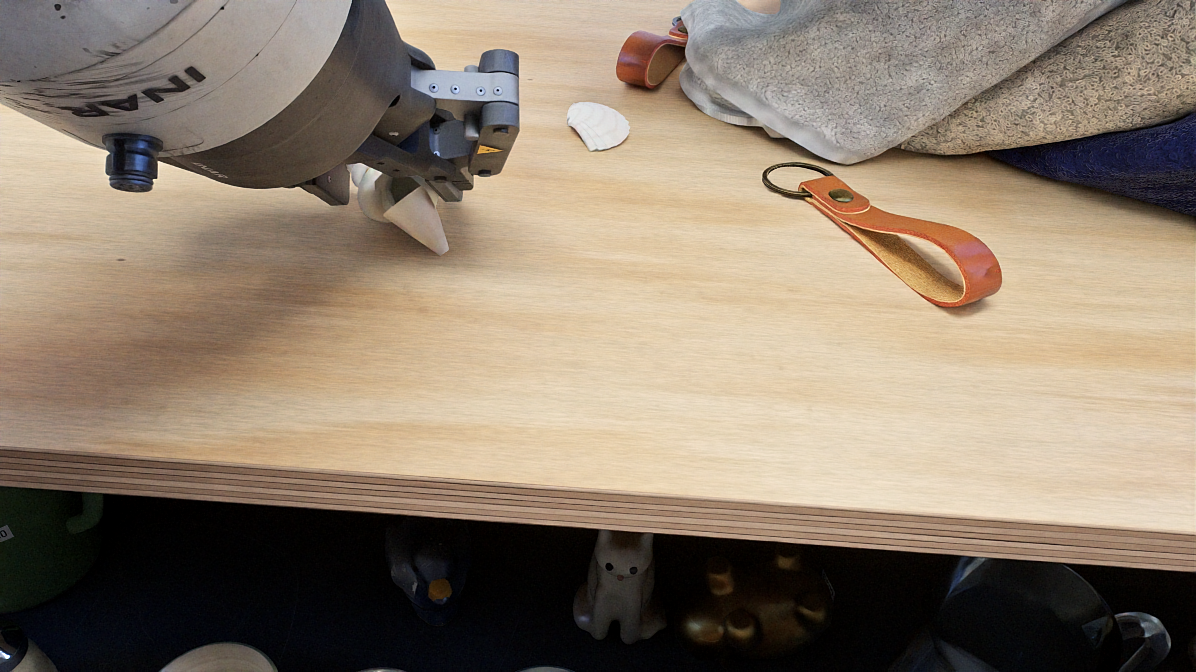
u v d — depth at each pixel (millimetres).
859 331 343
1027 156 434
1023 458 297
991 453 298
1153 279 379
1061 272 380
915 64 410
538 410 303
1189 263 390
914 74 412
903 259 378
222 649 590
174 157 227
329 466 280
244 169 232
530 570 700
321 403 301
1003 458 296
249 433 289
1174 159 381
